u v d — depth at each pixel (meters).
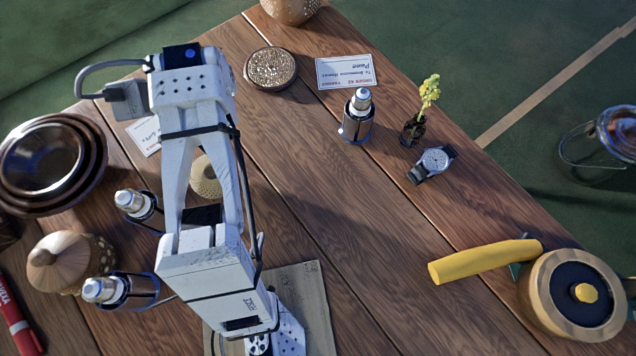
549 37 1.635
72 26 1.438
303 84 0.572
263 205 0.495
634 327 0.440
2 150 0.467
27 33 1.353
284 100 0.560
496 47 1.610
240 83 0.572
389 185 0.508
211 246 0.221
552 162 1.396
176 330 0.434
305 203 0.497
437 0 1.716
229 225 0.228
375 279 0.459
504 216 0.492
